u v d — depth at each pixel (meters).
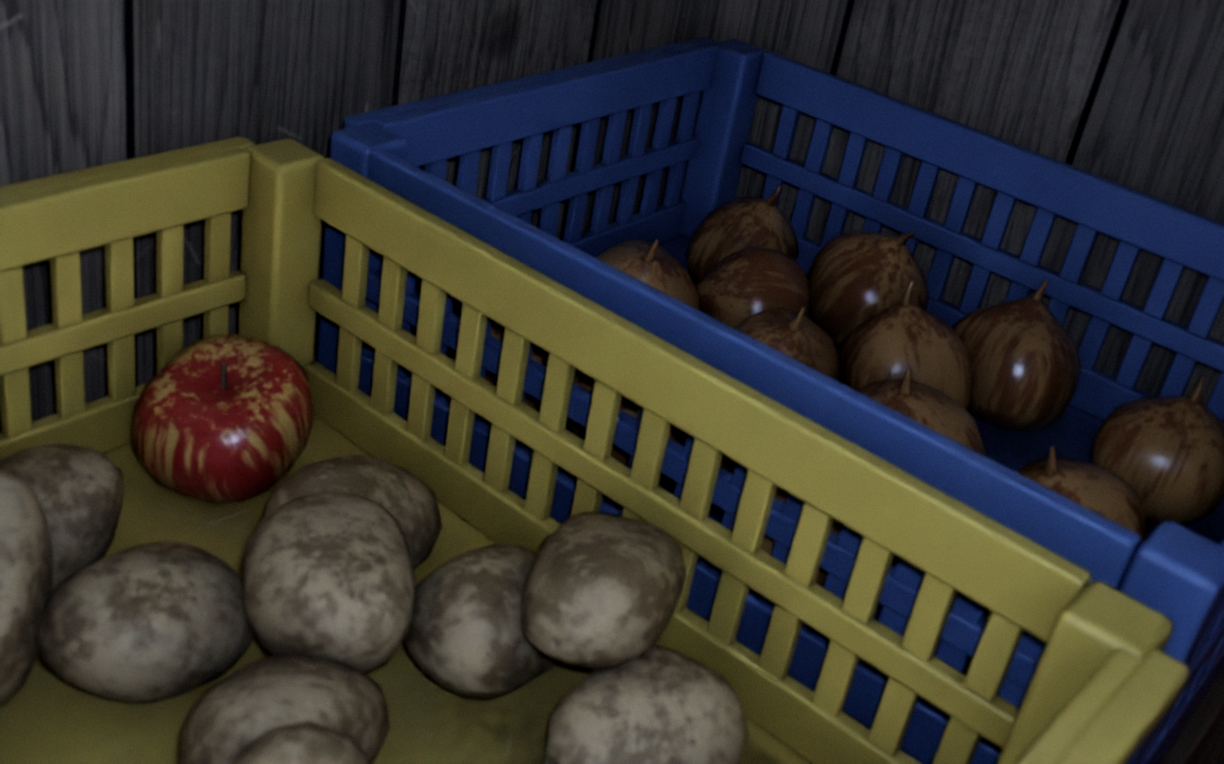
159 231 0.681
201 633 0.556
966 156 0.912
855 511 0.543
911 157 0.994
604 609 0.542
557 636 0.546
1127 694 0.438
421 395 0.705
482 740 0.582
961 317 0.950
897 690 0.559
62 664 0.543
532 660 0.583
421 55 0.867
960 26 0.941
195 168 0.675
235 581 0.584
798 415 0.556
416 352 0.694
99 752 0.545
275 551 0.563
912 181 0.999
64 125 0.698
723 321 0.870
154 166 0.665
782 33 1.034
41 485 0.602
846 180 0.978
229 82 0.764
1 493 0.543
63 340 0.660
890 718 0.566
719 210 0.952
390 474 0.658
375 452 0.742
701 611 0.668
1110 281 0.878
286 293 0.728
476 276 0.648
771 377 0.598
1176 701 0.584
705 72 0.983
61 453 0.620
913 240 0.959
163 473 0.666
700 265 0.952
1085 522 0.523
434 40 0.870
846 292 0.897
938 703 0.545
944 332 0.817
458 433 0.694
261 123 0.794
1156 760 0.629
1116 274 0.874
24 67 0.668
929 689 0.545
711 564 0.656
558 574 0.556
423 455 0.715
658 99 0.952
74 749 0.544
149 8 0.706
